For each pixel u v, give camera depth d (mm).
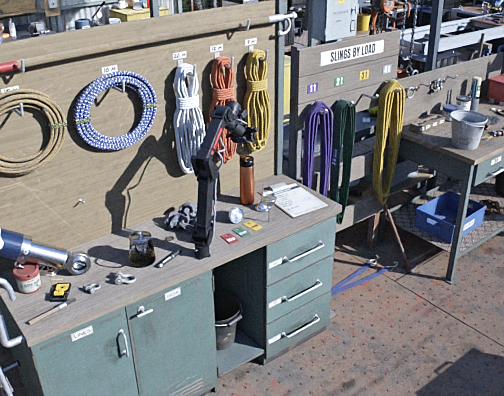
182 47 2543
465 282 3646
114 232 2665
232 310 3025
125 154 2558
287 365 3024
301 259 2867
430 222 3909
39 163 2276
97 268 2409
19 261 2205
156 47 2463
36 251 2225
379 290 3590
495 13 8012
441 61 6623
